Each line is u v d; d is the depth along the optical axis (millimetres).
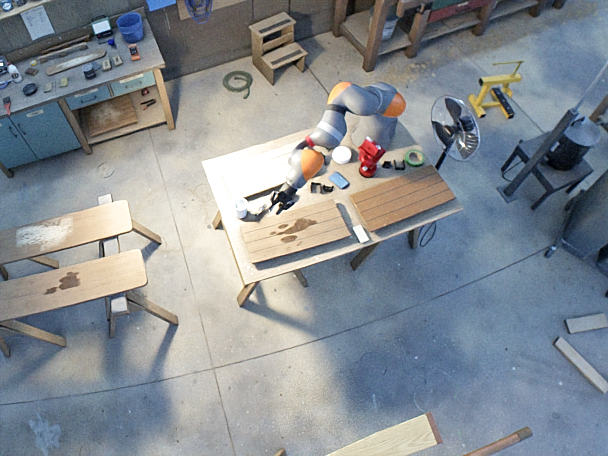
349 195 2056
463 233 2297
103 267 2303
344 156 2214
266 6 3598
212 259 2853
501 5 3125
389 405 1873
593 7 2883
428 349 1972
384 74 3347
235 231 2198
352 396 1983
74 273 2333
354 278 2416
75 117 3554
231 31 3776
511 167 2283
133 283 2184
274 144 2470
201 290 2733
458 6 2928
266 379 2222
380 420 1843
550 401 1495
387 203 1947
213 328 2537
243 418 2120
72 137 3644
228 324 2522
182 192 3296
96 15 3498
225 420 2147
